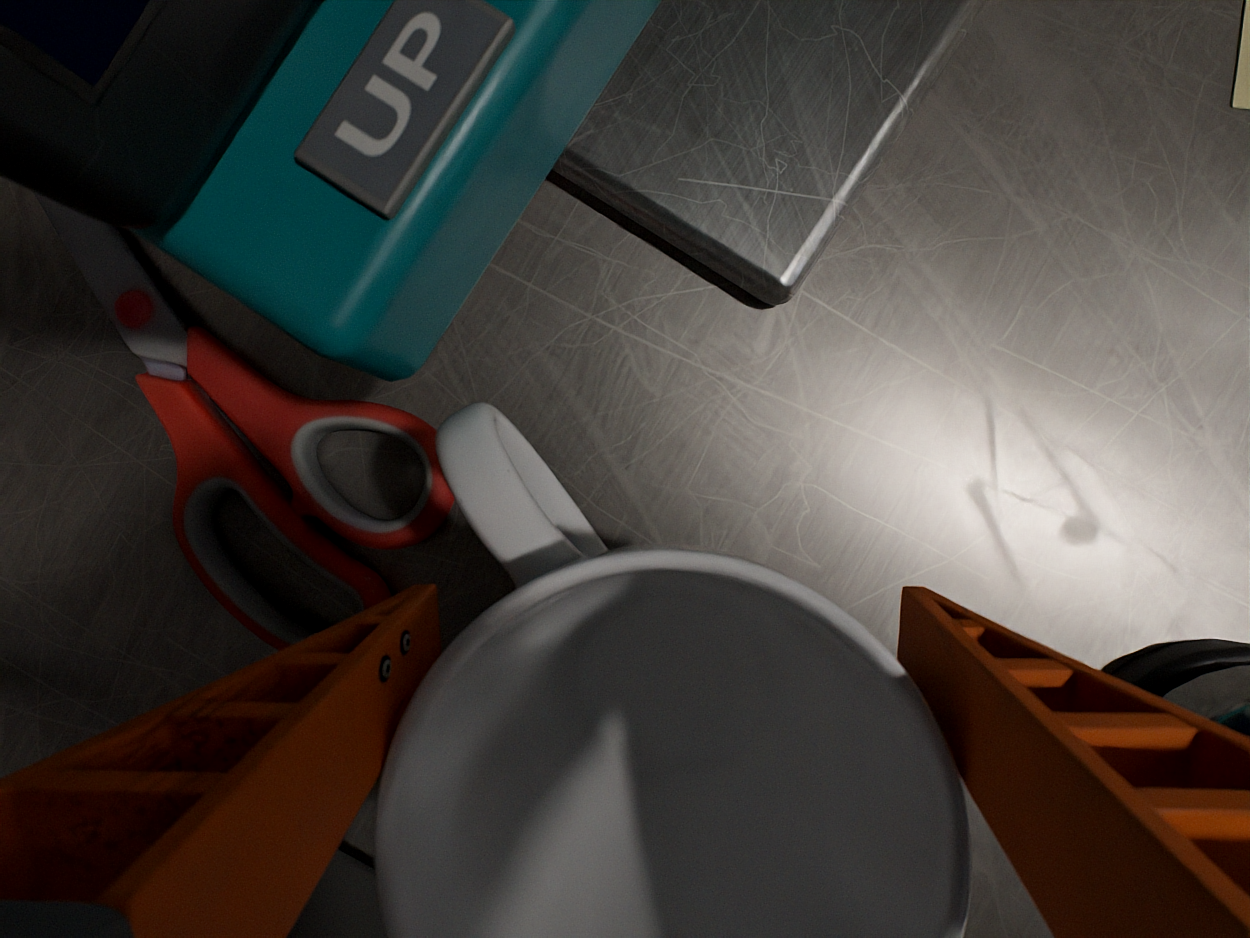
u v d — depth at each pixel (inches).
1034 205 7.98
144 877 2.28
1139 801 2.60
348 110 4.12
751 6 7.69
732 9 7.70
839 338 8.06
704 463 8.10
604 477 8.17
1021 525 7.87
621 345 8.21
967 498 7.91
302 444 7.98
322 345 4.28
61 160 3.32
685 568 4.08
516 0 4.18
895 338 8.02
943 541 7.91
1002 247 7.98
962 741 3.95
